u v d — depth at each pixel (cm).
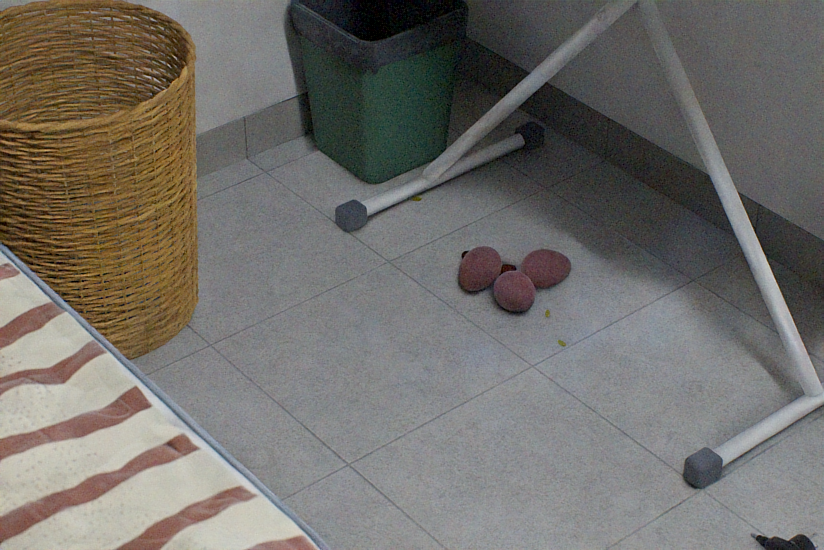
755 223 271.4
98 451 141.6
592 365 250.5
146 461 140.1
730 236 276.7
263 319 259.3
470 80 316.6
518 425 240.0
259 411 242.4
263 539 132.7
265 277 267.8
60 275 239.2
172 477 138.2
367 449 236.0
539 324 258.3
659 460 234.2
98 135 226.0
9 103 255.4
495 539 222.2
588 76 290.9
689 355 252.4
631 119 286.4
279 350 253.3
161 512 135.6
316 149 297.6
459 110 308.0
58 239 235.2
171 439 142.6
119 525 134.0
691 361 251.3
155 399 153.1
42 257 258.9
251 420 240.8
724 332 256.7
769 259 271.6
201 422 240.5
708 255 272.5
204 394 245.3
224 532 133.2
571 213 281.9
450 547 221.1
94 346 151.7
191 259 254.1
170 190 240.0
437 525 224.3
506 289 257.3
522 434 238.5
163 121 232.5
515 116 306.4
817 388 239.6
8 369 148.9
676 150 280.5
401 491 229.4
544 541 221.9
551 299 263.3
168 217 242.1
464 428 239.5
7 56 252.3
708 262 271.0
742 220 238.4
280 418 241.2
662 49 237.4
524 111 307.4
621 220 280.3
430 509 226.6
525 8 297.3
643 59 278.5
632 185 288.6
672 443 237.0
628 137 287.7
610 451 235.7
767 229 269.8
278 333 256.6
